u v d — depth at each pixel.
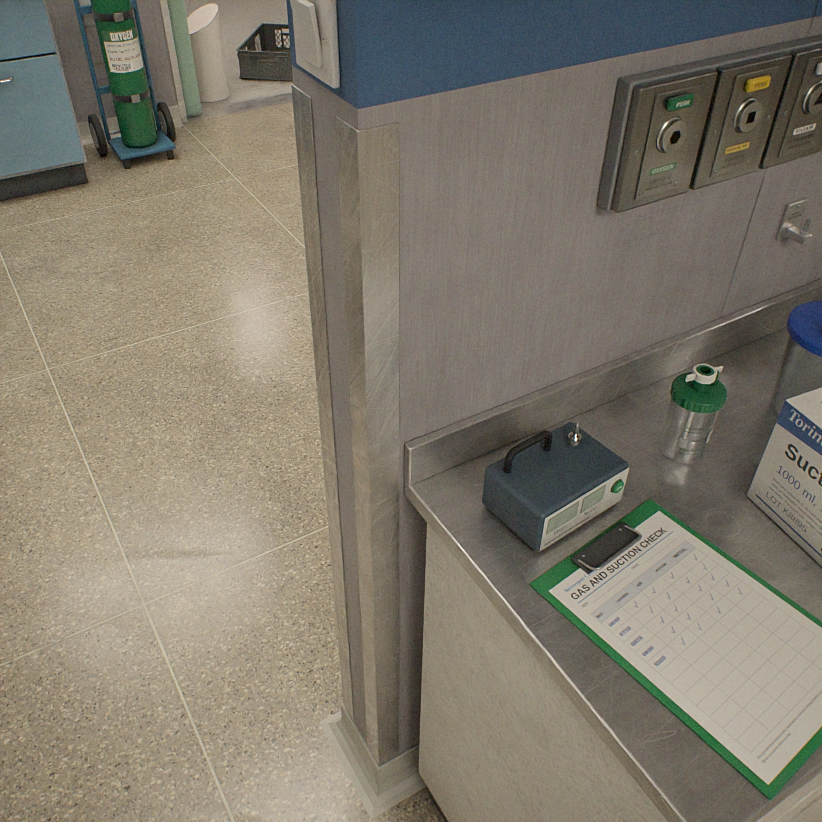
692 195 1.088
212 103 4.678
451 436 1.090
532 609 0.952
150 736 1.747
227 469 2.376
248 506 2.264
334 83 0.766
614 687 0.875
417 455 1.075
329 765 1.701
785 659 0.898
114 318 2.976
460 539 1.033
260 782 1.672
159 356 2.799
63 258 3.309
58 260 3.296
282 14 6.133
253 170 3.976
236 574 2.082
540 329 1.084
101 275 3.208
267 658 1.895
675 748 0.823
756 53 0.969
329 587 2.052
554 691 0.938
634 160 0.940
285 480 2.343
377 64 0.742
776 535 1.041
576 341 1.140
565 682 0.888
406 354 0.978
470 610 1.080
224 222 3.558
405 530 1.188
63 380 2.693
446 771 1.421
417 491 1.097
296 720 1.777
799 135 1.073
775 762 0.808
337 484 1.212
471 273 0.957
